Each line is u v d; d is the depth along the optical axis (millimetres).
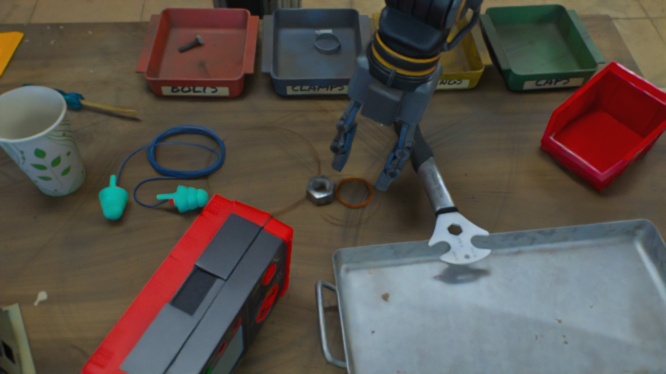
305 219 669
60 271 614
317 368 565
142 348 434
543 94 814
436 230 628
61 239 637
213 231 503
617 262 650
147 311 455
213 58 820
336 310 602
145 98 772
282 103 779
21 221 649
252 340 568
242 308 472
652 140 707
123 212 662
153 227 652
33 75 788
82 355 561
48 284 604
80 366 555
